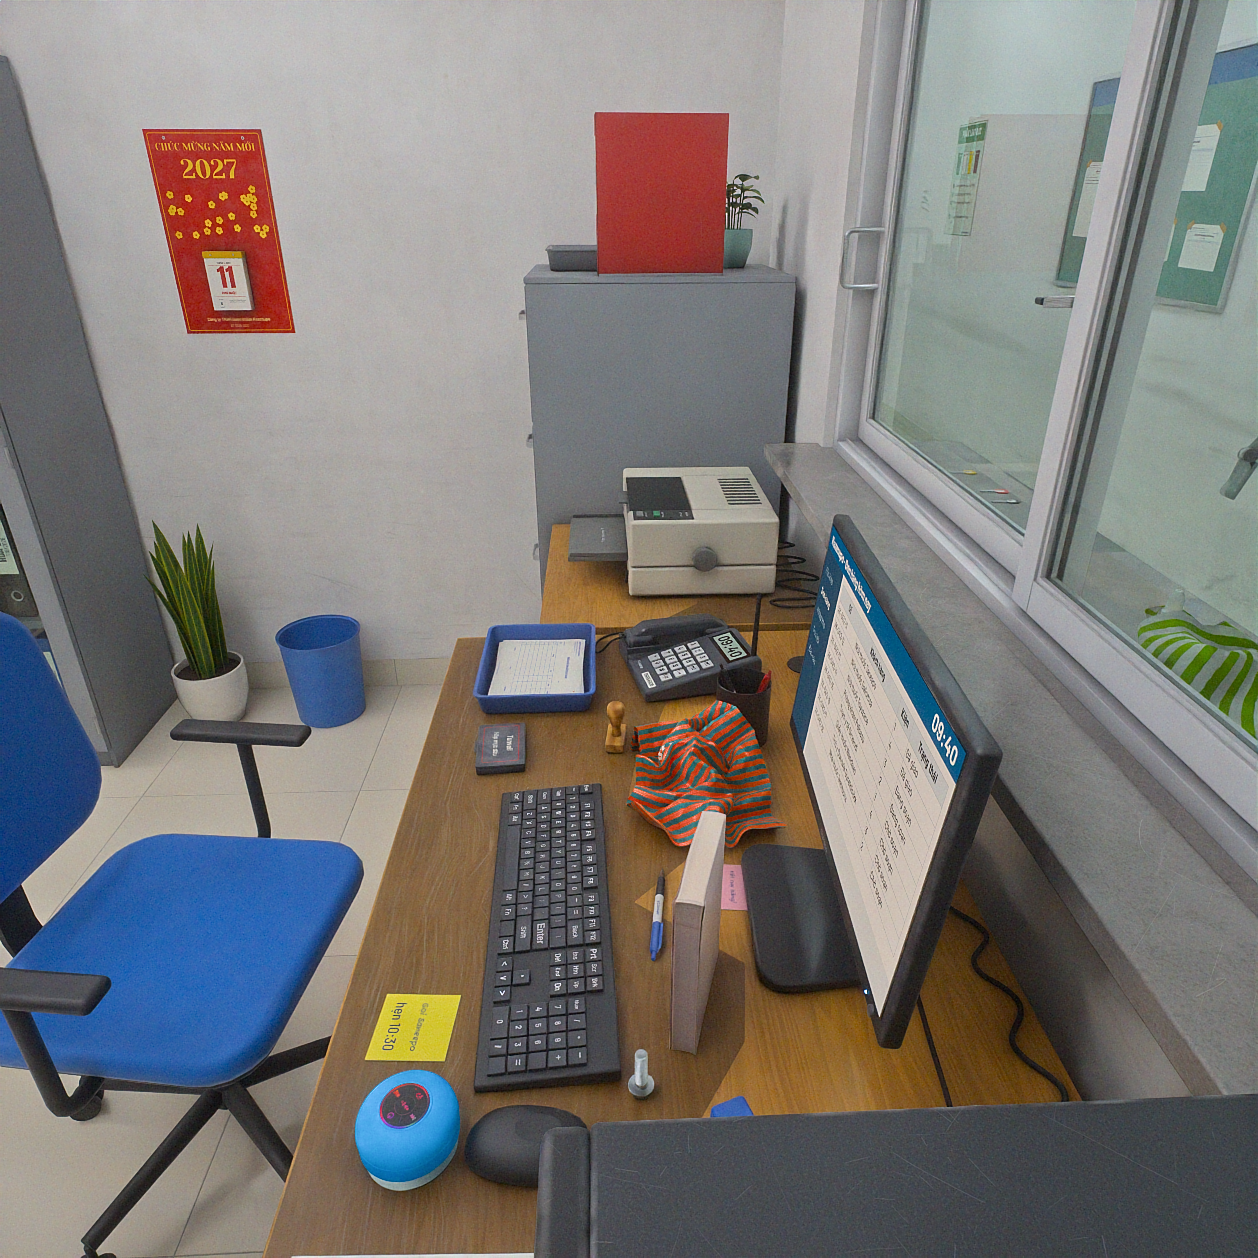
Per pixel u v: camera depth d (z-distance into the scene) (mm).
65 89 2166
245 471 2614
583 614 1707
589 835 1076
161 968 1270
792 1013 866
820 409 1895
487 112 2229
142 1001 1218
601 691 1438
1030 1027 852
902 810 708
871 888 765
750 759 1193
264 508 2667
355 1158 735
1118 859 700
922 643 724
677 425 2101
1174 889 670
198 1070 1131
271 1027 1190
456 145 2259
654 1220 349
